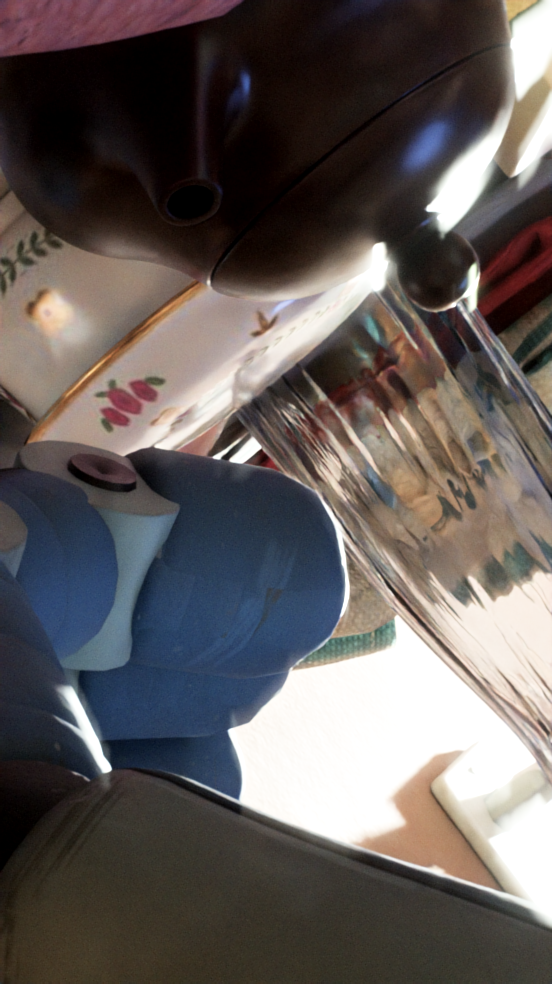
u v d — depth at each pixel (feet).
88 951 0.323
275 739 3.575
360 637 3.345
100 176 1.231
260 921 0.322
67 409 1.632
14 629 0.399
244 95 1.192
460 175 1.280
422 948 0.319
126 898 0.326
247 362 1.650
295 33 1.183
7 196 1.634
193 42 1.168
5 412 2.064
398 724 3.927
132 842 0.331
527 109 2.220
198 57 1.167
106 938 0.323
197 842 0.333
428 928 0.322
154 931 0.323
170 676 0.543
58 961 0.324
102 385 1.615
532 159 2.372
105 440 1.655
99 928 0.324
